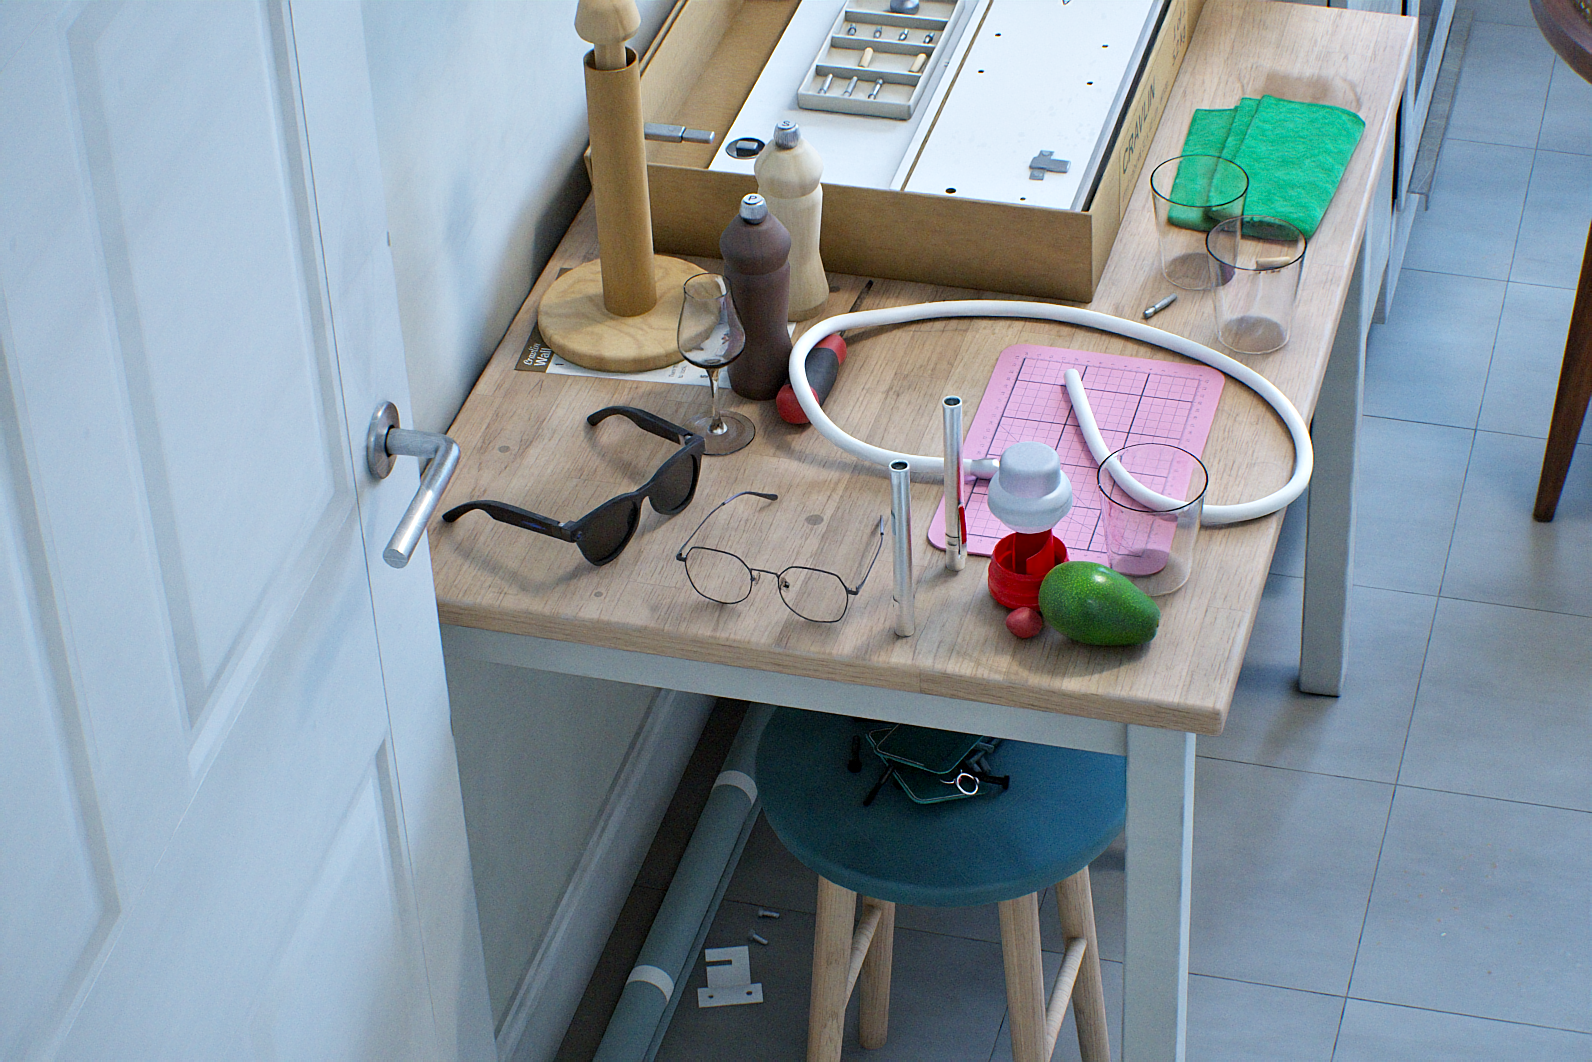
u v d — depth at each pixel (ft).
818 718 10.043
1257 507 9.013
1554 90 15.340
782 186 9.532
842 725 10.016
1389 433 13.467
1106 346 9.646
